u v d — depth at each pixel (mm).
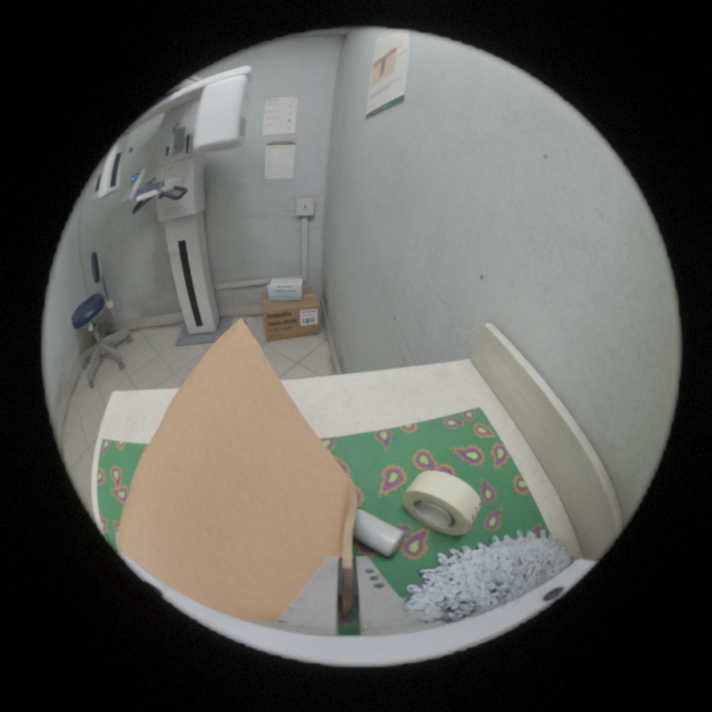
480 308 327
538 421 217
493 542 147
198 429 152
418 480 160
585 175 125
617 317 136
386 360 718
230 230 1539
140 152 858
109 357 1392
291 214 1598
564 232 177
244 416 171
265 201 1489
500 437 238
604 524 98
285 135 1229
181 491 120
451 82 236
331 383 283
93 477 122
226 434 158
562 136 124
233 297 1857
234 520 126
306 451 166
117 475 143
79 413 910
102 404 1058
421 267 476
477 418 256
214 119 570
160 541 87
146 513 95
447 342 417
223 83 448
